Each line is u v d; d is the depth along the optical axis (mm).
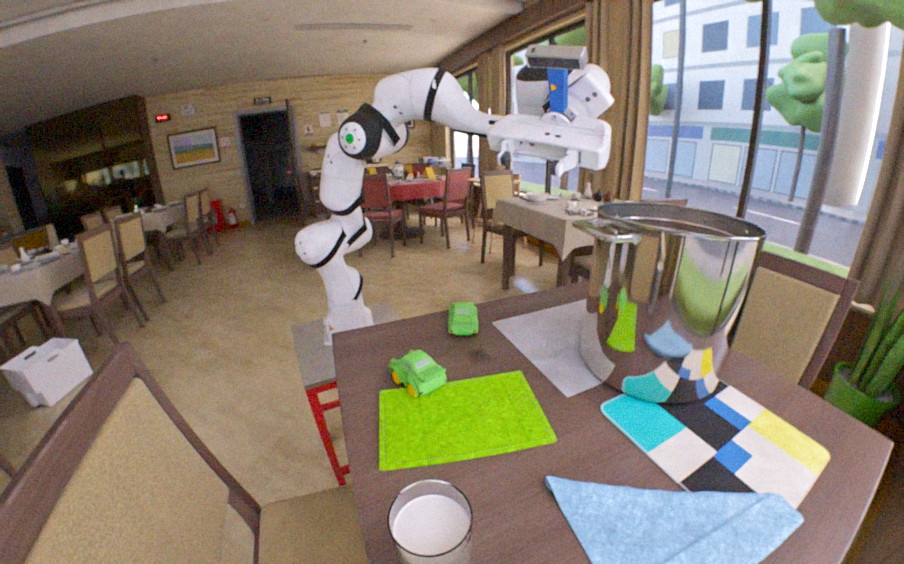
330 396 1646
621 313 515
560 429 494
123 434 344
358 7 2829
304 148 5906
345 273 930
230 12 2405
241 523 979
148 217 3259
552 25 2827
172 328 2289
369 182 3370
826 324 634
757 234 469
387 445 472
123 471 318
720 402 502
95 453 286
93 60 2421
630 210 664
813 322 663
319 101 5671
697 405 504
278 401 1597
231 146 5363
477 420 516
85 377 1638
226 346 2066
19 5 1268
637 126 2203
